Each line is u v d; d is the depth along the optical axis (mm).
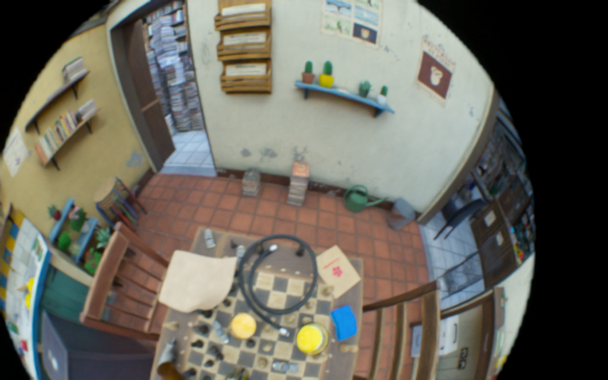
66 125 466
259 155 1565
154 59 1411
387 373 828
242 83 918
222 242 637
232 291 534
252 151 1540
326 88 799
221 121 1308
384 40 378
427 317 328
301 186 1489
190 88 1924
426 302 357
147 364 790
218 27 522
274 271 577
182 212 1660
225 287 502
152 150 1786
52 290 450
